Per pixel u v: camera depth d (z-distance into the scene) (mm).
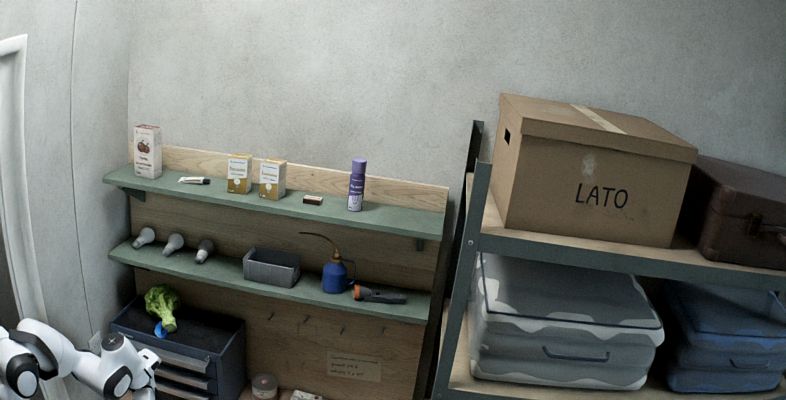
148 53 1730
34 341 925
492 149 1687
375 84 1671
